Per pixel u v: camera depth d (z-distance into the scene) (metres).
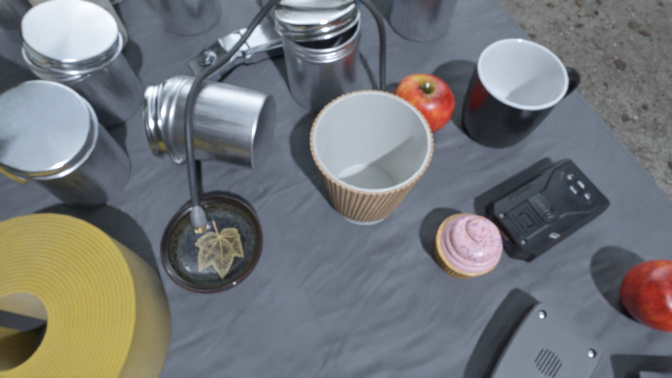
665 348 0.379
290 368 0.369
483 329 0.386
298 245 0.420
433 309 0.393
